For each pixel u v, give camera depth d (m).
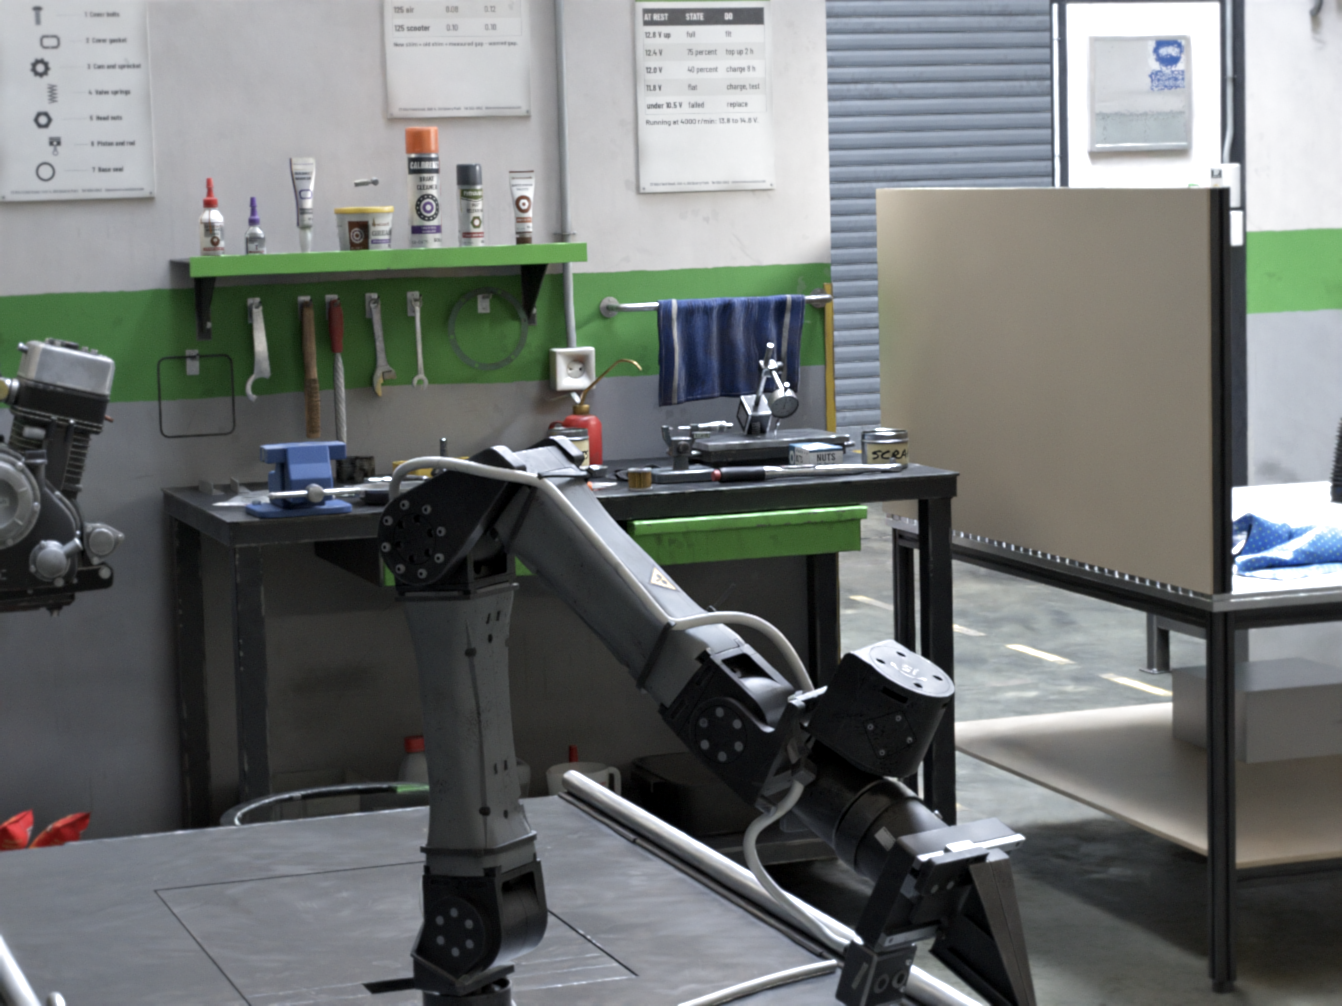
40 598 5.298
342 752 5.989
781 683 1.907
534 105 5.999
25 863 2.804
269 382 5.869
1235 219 7.745
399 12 5.883
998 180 14.400
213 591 5.870
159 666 5.847
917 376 6.219
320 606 5.946
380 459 5.959
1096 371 5.451
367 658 5.988
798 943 2.434
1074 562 5.596
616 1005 2.274
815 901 5.928
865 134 14.145
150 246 5.765
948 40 14.238
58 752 5.796
